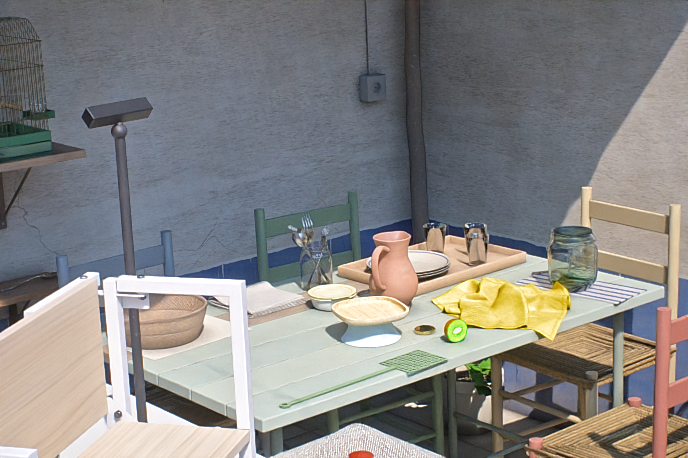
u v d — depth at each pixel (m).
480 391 4.539
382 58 4.973
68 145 4.257
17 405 1.812
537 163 4.692
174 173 4.509
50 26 4.158
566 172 4.603
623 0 4.299
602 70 4.411
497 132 4.806
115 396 2.058
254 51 4.627
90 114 2.406
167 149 4.478
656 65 4.251
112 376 2.051
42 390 1.874
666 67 4.224
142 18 4.347
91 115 2.405
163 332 3.446
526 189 4.752
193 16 4.460
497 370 4.322
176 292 1.991
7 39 3.990
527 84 4.661
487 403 4.773
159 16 4.383
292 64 4.732
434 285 3.846
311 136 4.831
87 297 1.990
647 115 4.311
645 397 4.525
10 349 1.792
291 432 4.901
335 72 4.852
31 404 1.847
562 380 4.492
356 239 4.527
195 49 4.484
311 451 2.604
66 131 4.246
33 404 1.852
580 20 4.441
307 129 4.815
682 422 3.694
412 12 4.886
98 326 2.025
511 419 4.931
